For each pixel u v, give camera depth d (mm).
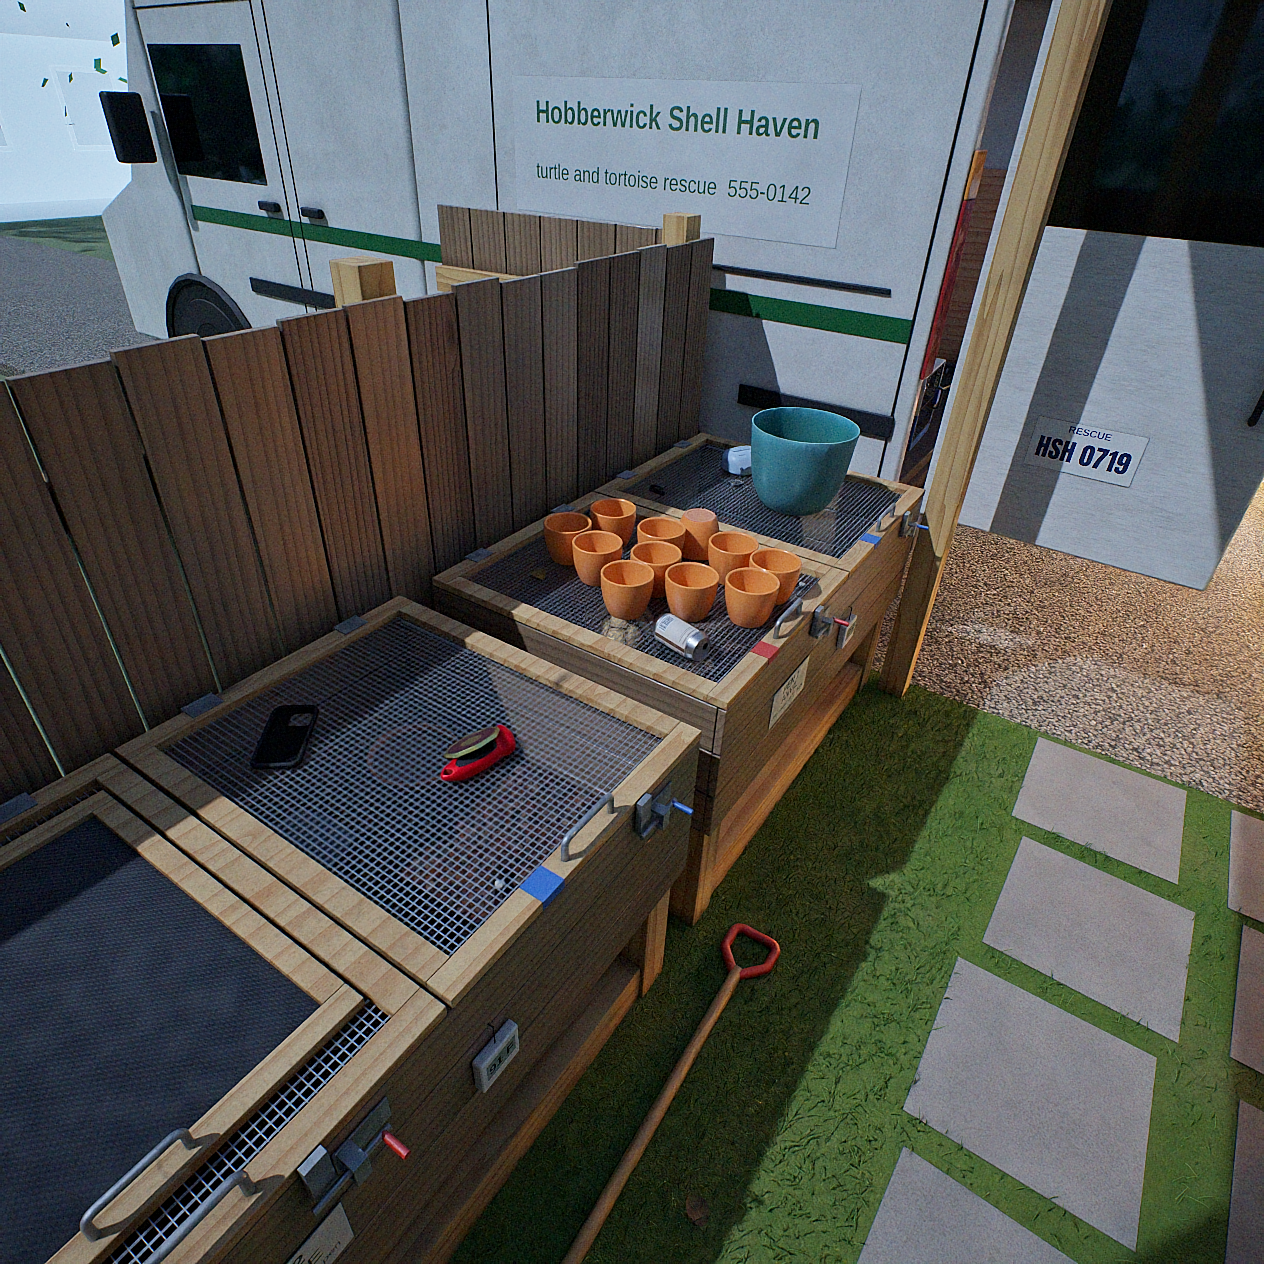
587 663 1696
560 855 1197
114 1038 949
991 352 2115
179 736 1399
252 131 3644
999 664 2956
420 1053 978
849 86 2247
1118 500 2380
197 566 1413
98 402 1189
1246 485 2183
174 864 1151
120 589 1313
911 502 2339
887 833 2212
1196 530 2299
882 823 2272
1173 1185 1521
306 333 1436
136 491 1280
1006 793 2391
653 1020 1758
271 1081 904
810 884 2083
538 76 2752
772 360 2744
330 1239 943
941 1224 1451
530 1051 1282
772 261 2590
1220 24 1822
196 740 1465
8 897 1107
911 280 2385
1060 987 1861
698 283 2507
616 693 1530
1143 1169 1540
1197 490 2254
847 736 2583
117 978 1013
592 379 2210
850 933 1963
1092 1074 1691
